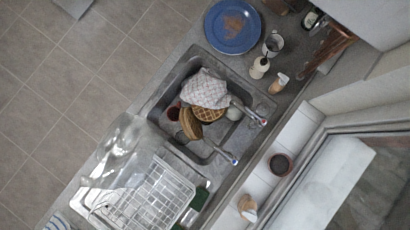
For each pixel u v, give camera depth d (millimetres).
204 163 1110
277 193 836
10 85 2014
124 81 2020
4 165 1958
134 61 2034
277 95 1092
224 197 1050
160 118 1247
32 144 1973
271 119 1083
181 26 2062
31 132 1981
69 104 2002
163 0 2081
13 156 1964
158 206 1053
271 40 1101
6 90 2010
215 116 1125
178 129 1243
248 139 1073
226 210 872
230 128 1242
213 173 1060
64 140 1977
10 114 1993
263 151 997
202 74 1165
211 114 1130
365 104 664
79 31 2055
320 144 834
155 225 1046
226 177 1058
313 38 1115
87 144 1975
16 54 2036
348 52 847
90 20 2063
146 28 2059
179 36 2054
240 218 870
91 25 2060
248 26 1102
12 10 2068
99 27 2058
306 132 897
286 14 1125
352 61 739
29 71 2024
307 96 952
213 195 1051
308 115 902
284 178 862
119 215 1047
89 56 2037
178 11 2073
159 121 1245
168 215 1048
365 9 499
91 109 1999
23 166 1958
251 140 1071
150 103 1085
